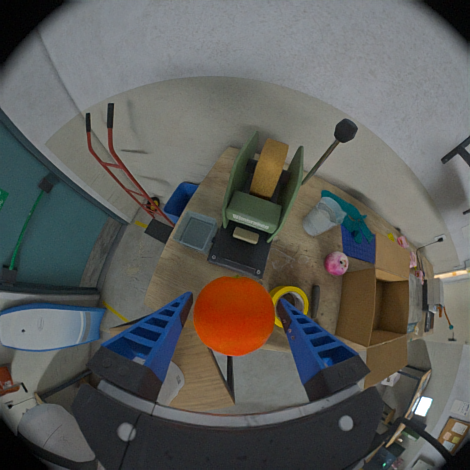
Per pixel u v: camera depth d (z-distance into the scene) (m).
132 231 1.197
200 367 0.268
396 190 0.336
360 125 0.229
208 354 0.287
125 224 1.179
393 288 0.306
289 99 0.256
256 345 0.077
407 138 0.156
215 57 0.158
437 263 0.450
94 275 0.873
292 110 0.289
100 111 0.274
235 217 0.263
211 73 0.211
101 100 0.215
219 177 0.430
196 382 0.246
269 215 0.253
